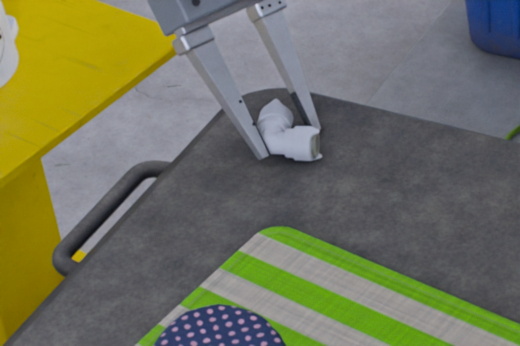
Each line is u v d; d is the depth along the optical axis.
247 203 1.024
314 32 2.394
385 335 0.909
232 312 0.932
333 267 0.961
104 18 1.493
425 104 1.429
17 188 1.512
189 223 1.013
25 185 1.520
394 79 1.466
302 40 2.380
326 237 0.988
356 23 2.403
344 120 1.086
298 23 2.419
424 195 1.012
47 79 1.418
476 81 1.450
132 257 0.992
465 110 1.416
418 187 1.019
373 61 2.315
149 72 1.424
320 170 1.044
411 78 1.465
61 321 0.951
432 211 0.998
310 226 0.998
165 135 2.219
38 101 1.391
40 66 1.437
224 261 0.980
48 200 1.557
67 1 1.525
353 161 1.048
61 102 1.386
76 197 2.126
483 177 1.020
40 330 0.946
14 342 0.940
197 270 0.976
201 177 1.051
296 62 1.067
